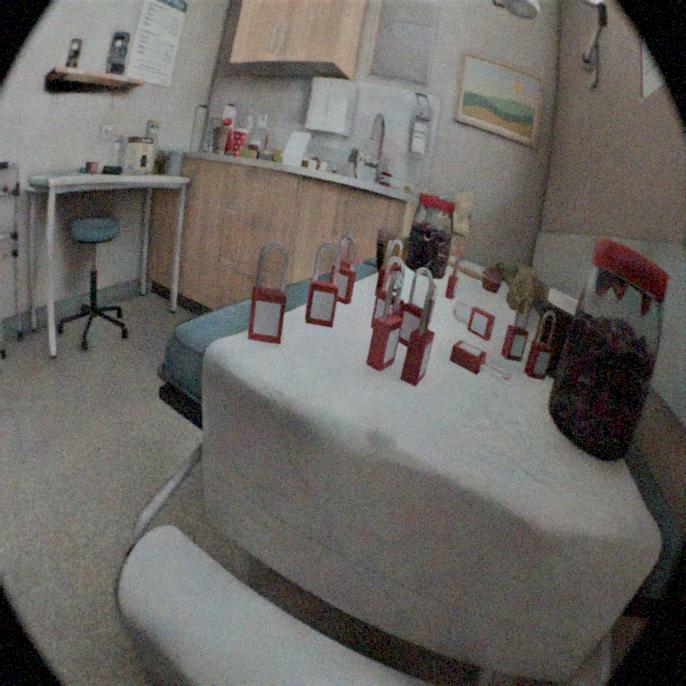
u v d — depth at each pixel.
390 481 0.274
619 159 0.643
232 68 2.387
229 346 0.343
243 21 1.936
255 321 0.371
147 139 1.709
